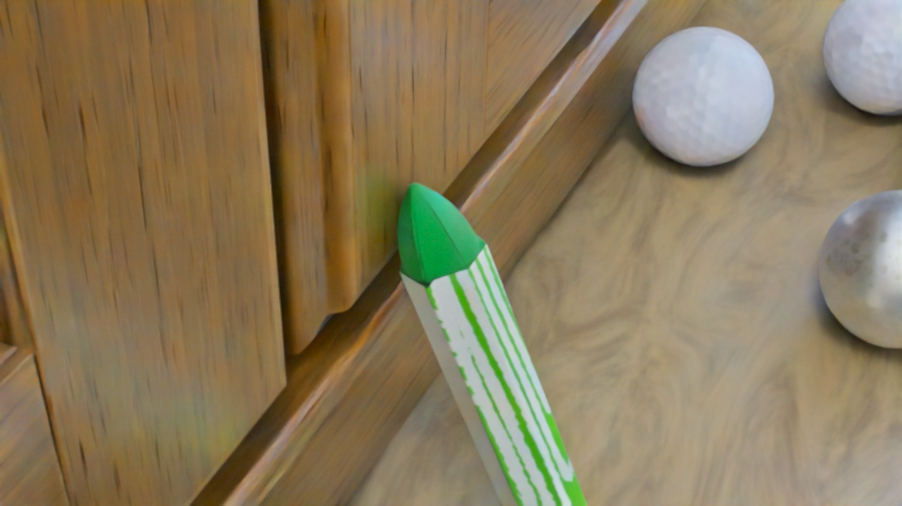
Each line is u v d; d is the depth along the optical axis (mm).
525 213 425
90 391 207
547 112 361
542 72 369
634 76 487
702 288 434
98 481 216
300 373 289
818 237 454
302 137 256
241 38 216
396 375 369
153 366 221
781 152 484
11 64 170
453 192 333
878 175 479
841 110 504
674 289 432
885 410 402
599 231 449
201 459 244
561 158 441
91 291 200
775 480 381
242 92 221
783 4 551
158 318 218
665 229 452
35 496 202
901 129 498
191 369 232
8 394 189
